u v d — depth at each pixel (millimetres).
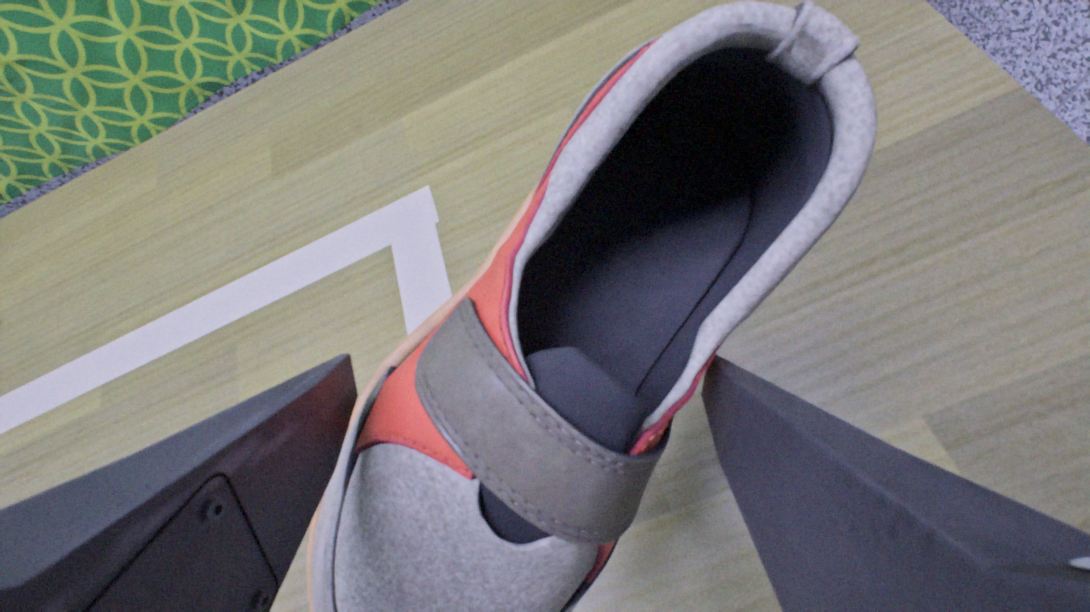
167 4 362
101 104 391
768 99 89
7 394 353
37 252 409
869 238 229
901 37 264
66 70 364
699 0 313
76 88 376
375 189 329
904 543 52
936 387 200
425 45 371
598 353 108
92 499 51
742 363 224
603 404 65
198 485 57
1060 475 179
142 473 55
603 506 73
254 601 68
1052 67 733
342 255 315
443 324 87
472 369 74
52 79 366
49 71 361
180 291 344
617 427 67
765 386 82
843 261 229
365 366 279
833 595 63
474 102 334
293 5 382
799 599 70
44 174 440
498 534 82
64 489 52
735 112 100
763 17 64
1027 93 234
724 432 89
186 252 357
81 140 415
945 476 58
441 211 306
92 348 347
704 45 66
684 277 109
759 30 65
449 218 302
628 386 109
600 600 204
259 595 68
